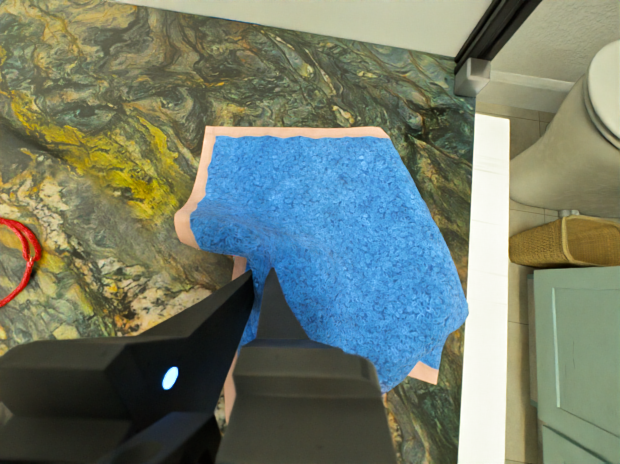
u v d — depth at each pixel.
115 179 0.171
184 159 0.175
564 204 0.875
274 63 0.194
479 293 0.159
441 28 0.179
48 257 0.158
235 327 0.099
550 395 0.670
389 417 0.140
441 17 0.172
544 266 0.824
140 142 0.177
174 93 0.187
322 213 0.155
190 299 0.154
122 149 0.176
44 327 0.149
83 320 0.150
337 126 0.182
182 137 0.179
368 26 0.187
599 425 0.558
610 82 0.518
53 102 0.184
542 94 0.966
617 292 0.567
